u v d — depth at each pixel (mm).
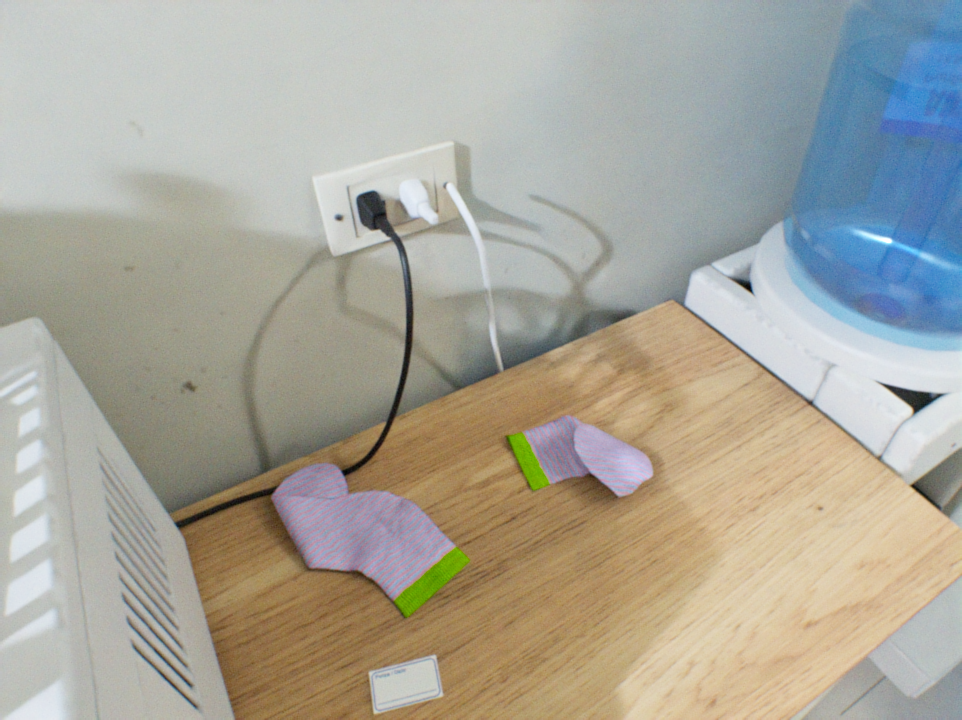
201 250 478
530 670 467
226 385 563
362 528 553
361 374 637
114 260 449
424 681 462
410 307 489
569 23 520
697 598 504
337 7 424
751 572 518
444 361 688
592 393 666
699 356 703
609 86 580
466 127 530
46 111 373
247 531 557
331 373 616
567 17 516
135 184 426
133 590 341
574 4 512
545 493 577
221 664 474
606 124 605
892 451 596
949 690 1235
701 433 624
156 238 456
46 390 325
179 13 379
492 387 675
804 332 644
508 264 649
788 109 729
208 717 369
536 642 482
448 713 447
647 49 576
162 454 573
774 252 727
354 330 599
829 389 638
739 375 680
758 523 551
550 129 575
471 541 544
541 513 562
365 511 564
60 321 454
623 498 572
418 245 577
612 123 608
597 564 526
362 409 668
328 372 614
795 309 656
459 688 459
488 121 537
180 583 453
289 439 641
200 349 528
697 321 745
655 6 552
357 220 522
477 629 490
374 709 449
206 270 490
